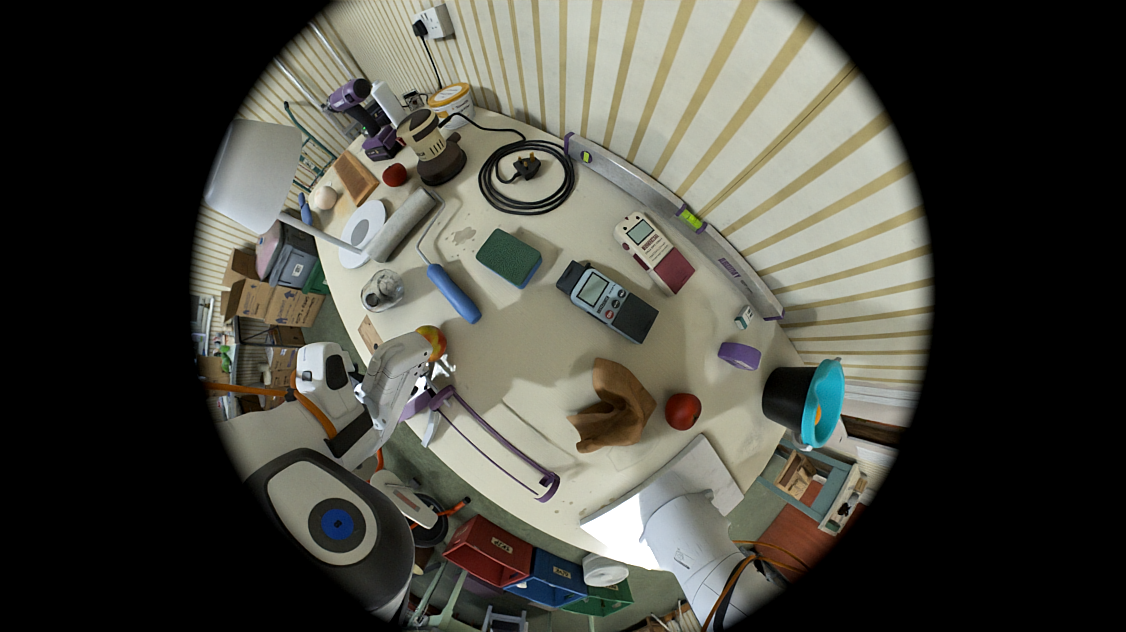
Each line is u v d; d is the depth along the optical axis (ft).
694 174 0.915
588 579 1.856
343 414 0.303
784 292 0.917
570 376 0.964
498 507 2.807
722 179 0.801
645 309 0.938
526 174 1.107
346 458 0.247
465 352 0.980
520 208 1.123
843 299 0.512
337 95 0.509
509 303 1.032
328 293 3.541
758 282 0.896
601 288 0.954
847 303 0.493
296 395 0.211
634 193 1.128
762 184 0.632
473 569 1.720
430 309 1.021
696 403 0.773
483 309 1.025
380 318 1.005
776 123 0.376
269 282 1.716
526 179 1.164
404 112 1.371
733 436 0.867
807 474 1.431
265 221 0.310
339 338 3.437
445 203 1.156
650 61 0.519
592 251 1.090
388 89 1.011
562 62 0.748
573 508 0.799
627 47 0.507
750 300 1.020
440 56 0.998
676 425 0.766
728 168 0.724
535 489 0.828
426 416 0.900
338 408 0.297
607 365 0.947
